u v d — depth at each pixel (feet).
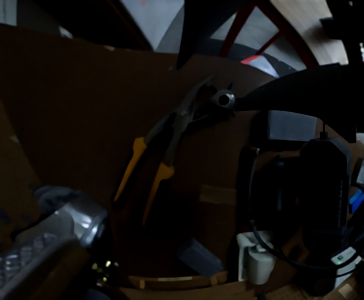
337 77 0.169
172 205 0.474
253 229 0.737
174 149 0.346
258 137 0.624
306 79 0.186
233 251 0.867
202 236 0.659
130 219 0.280
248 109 0.230
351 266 1.700
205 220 0.636
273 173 0.593
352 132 0.191
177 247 0.553
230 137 0.536
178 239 0.553
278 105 0.209
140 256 0.352
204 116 0.373
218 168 0.570
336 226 0.659
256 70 0.413
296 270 1.714
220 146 0.527
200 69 0.251
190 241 0.579
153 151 0.307
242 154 0.617
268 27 1.193
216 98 0.363
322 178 0.613
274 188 0.614
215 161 0.545
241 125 0.539
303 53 0.528
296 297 1.606
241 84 0.422
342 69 0.167
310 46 0.448
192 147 0.441
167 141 0.342
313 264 1.705
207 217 0.638
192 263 0.584
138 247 0.339
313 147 0.533
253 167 0.627
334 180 0.595
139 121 0.171
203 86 0.300
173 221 0.502
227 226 0.750
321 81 0.176
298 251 1.314
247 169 0.660
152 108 0.197
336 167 0.537
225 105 0.402
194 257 0.581
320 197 0.636
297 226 1.210
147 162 0.301
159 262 0.478
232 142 0.554
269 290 1.545
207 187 0.573
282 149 0.749
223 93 0.368
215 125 0.462
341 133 0.209
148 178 0.332
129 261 0.264
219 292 0.801
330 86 0.169
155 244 0.442
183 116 0.303
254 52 1.742
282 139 0.631
